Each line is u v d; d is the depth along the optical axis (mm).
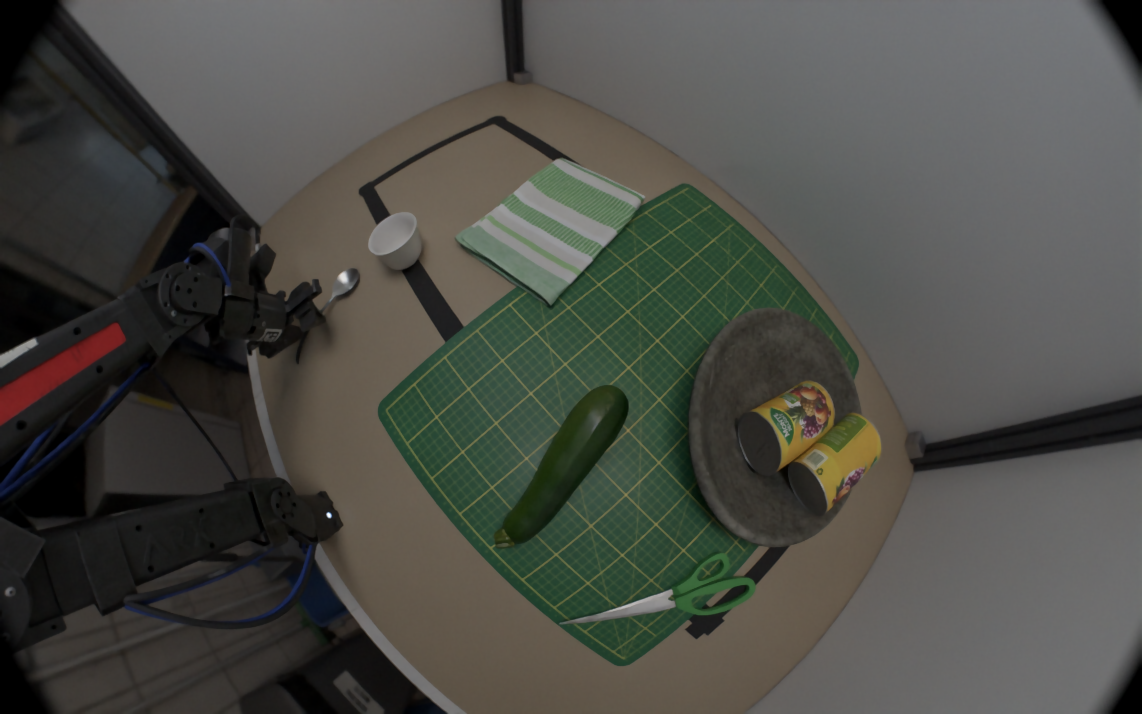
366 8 209
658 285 398
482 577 282
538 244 399
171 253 403
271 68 179
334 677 388
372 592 256
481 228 400
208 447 688
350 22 216
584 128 519
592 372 358
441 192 444
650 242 420
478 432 331
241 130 225
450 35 389
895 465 333
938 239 179
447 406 337
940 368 250
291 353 345
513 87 595
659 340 374
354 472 305
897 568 221
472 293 385
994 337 141
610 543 301
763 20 169
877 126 169
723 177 460
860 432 230
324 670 382
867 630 182
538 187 430
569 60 470
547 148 488
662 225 432
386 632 237
